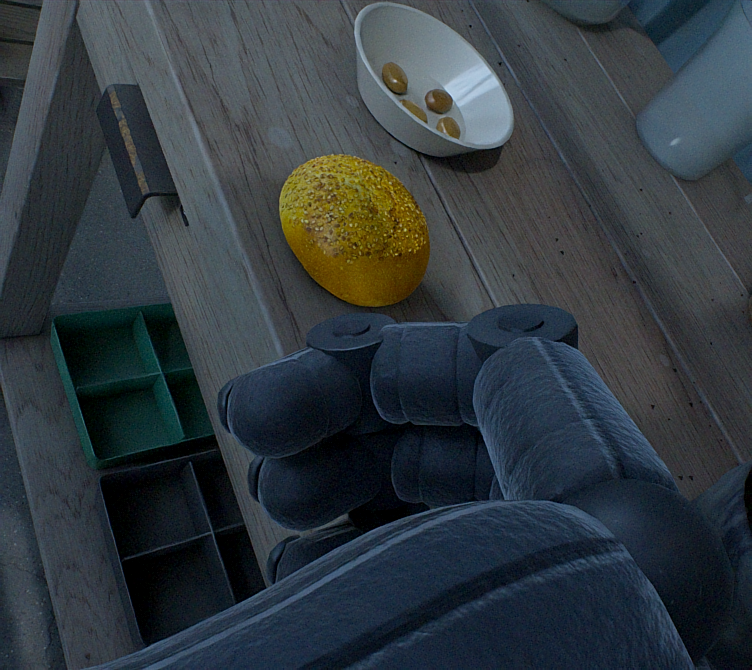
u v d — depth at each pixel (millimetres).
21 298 827
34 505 808
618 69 637
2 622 884
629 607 58
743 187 651
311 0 434
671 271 498
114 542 784
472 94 449
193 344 431
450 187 411
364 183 314
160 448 872
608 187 512
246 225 316
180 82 340
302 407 107
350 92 407
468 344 109
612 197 508
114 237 1246
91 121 629
